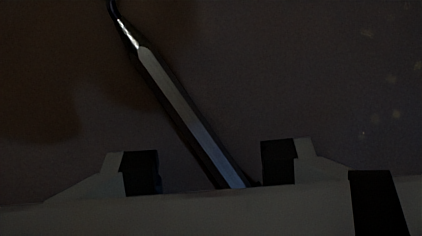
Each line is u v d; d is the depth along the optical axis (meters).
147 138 0.224
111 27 0.218
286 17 0.231
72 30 0.216
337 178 0.162
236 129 0.230
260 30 0.229
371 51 0.238
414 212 0.128
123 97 0.221
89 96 0.219
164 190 0.227
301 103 0.234
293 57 0.232
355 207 0.124
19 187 0.216
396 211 0.121
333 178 0.163
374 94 0.240
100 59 0.218
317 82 0.235
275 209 0.134
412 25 0.241
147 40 0.216
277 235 0.125
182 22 0.223
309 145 0.184
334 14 0.234
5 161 0.215
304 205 0.134
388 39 0.239
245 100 0.230
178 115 0.218
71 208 0.142
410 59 0.242
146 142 0.224
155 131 0.224
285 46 0.231
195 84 0.226
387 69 0.240
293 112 0.234
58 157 0.218
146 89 0.222
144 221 0.134
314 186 0.142
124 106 0.221
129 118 0.222
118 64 0.220
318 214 0.130
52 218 0.138
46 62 0.215
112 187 0.176
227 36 0.227
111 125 0.221
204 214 0.134
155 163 0.190
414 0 0.240
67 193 0.167
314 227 0.126
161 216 0.135
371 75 0.239
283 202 0.136
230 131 0.230
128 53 0.215
